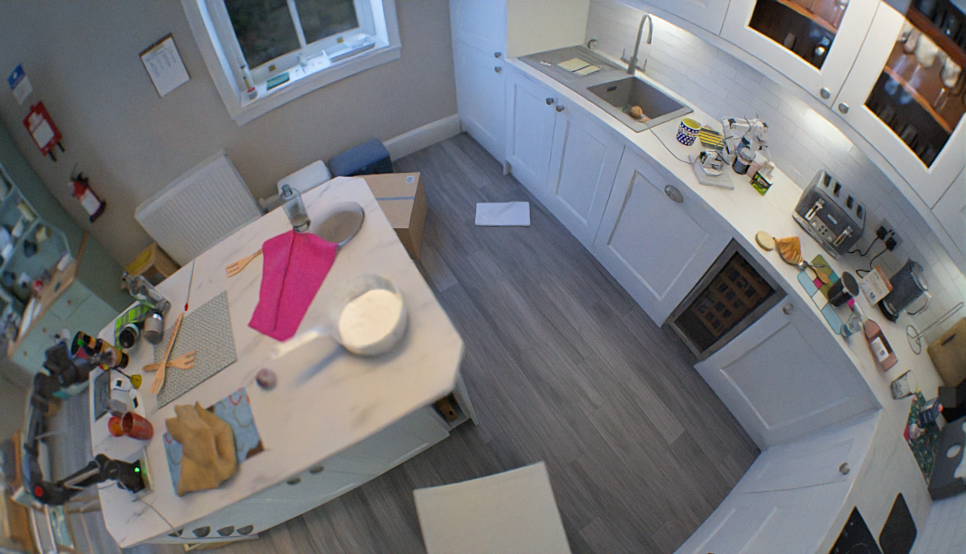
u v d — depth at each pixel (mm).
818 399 950
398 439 1027
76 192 957
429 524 714
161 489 538
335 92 1937
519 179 2458
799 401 1047
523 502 751
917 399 616
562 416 1582
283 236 1013
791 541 593
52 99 583
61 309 959
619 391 1643
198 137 1510
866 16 437
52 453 917
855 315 849
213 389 733
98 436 560
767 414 1244
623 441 1500
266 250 991
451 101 2541
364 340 835
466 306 1917
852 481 545
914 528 338
